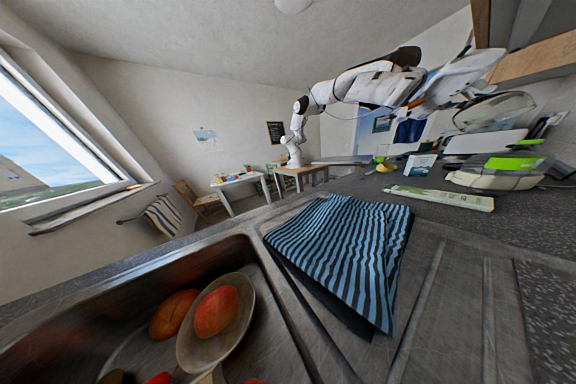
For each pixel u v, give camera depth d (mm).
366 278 159
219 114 1660
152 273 237
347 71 445
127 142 1103
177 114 1437
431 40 1230
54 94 777
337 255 202
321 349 119
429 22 1144
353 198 421
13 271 317
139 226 756
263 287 295
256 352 201
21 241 350
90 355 199
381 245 205
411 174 547
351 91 369
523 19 234
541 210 258
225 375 183
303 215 333
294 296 165
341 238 238
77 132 813
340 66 1635
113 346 222
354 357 115
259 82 1758
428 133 1508
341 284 151
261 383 158
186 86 1398
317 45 1238
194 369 165
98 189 735
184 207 1543
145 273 232
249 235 299
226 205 1589
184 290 269
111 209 645
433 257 194
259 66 1430
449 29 1134
